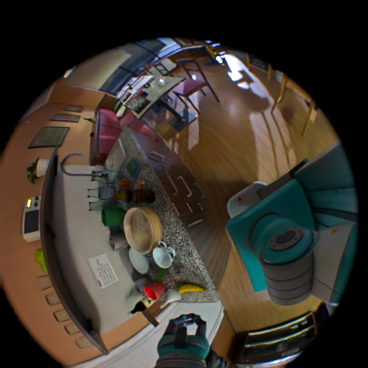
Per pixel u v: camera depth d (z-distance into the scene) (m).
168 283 0.547
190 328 0.716
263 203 0.219
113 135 1.034
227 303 1.216
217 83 0.593
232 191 1.052
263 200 0.226
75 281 0.361
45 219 0.255
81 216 0.563
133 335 0.397
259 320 0.846
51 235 0.322
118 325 0.376
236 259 1.118
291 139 0.430
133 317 0.498
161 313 0.640
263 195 0.596
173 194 0.577
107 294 0.465
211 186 1.181
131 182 0.593
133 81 0.704
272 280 0.082
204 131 1.058
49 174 0.287
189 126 1.149
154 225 0.472
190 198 0.748
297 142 0.385
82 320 0.204
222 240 0.858
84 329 0.150
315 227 0.111
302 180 0.122
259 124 0.625
